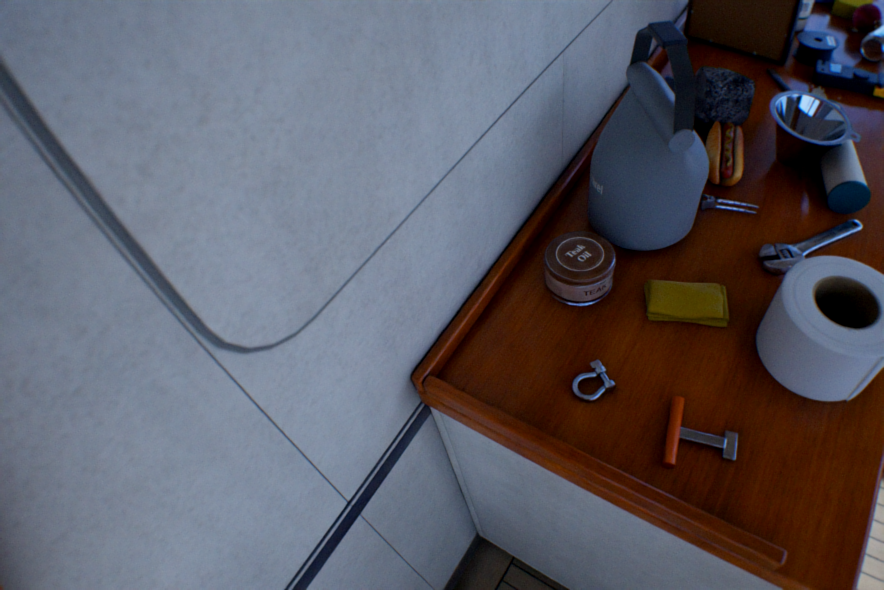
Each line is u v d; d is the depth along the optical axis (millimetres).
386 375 644
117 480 362
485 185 685
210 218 350
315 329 497
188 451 414
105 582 380
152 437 378
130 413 355
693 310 709
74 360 306
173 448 399
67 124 252
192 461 421
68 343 300
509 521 1039
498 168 699
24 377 282
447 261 672
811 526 525
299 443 541
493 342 745
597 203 788
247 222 378
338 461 621
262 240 396
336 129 419
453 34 501
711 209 841
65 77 243
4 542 297
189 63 297
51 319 286
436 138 542
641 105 698
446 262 670
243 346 420
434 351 709
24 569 315
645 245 783
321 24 367
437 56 494
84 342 309
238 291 394
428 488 914
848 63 1061
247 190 368
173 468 406
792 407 613
